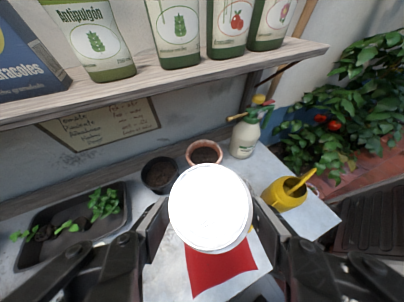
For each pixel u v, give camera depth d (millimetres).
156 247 74
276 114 852
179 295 355
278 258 61
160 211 82
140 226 67
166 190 513
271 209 84
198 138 618
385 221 682
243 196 81
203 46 372
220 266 389
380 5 542
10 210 476
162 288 365
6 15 157
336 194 1285
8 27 155
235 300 732
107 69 218
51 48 272
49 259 379
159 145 618
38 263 405
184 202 89
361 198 906
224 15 228
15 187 472
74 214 500
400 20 665
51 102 196
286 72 606
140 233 65
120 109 412
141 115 457
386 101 505
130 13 281
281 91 695
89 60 203
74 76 263
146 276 382
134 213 496
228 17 231
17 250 437
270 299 726
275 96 706
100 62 208
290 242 54
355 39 632
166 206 93
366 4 510
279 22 273
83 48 192
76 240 445
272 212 75
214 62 281
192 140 610
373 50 501
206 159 535
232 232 76
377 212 748
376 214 746
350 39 618
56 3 155
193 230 80
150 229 67
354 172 955
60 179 528
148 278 379
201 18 336
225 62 278
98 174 524
